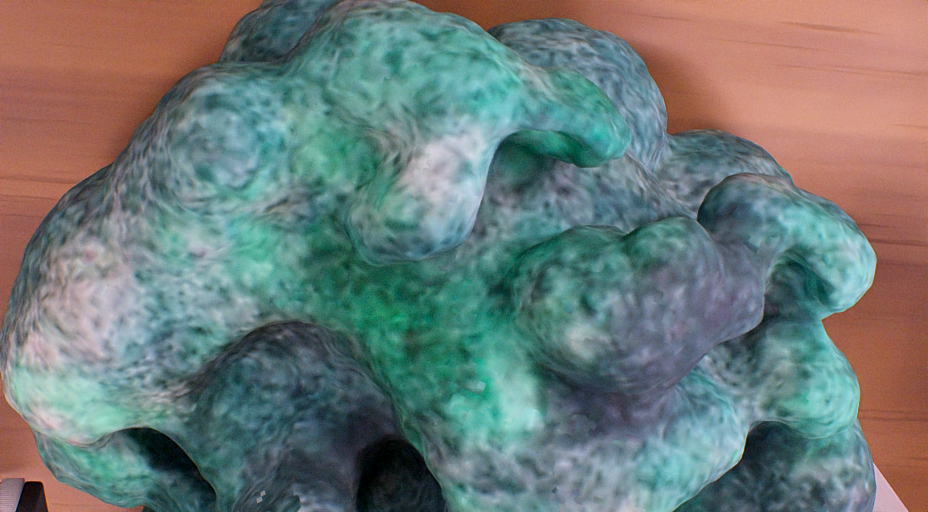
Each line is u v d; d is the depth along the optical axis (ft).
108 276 0.481
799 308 0.502
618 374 0.454
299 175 0.463
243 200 0.457
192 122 0.451
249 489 0.509
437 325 0.472
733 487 0.521
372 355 0.481
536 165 0.486
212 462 0.517
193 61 0.573
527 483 0.469
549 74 0.462
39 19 0.559
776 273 0.497
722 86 0.607
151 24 0.566
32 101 0.569
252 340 0.514
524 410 0.471
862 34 0.608
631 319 0.447
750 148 0.566
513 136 0.475
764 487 0.514
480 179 0.453
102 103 0.573
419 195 0.448
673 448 0.473
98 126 0.576
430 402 0.472
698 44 0.600
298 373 0.518
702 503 0.523
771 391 0.491
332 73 0.453
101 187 0.495
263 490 0.502
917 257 0.645
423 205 0.447
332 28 0.461
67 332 0.487
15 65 0.563
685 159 0.550
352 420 0.511
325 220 0.475
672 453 0.473
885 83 0.617
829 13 0.603
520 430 0.471
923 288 0.651
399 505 0.533
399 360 0.476
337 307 0.480
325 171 0.467
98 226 0.485
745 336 0.506
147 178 0.469
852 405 0.493
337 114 0.459
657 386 0.462
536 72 0.459
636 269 0.450
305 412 0.512
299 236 0.478
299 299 0.483
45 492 0.623
